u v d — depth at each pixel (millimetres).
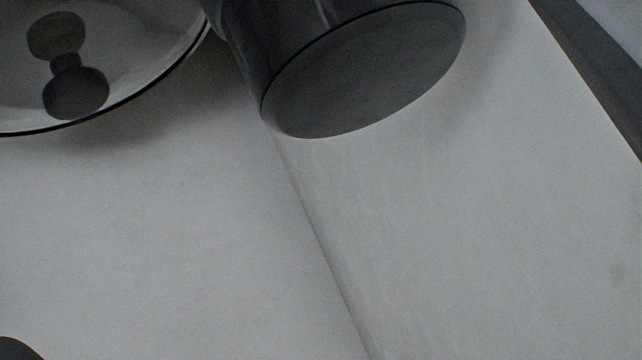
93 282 580
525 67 304
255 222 609
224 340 574
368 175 479
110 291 579
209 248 598
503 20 308
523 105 313
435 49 279
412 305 476
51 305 571
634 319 286
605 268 294
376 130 449
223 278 591
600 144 277
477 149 355
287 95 268
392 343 526
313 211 596
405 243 459
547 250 327
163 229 600
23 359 84
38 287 575
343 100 284
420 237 438
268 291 590
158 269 589
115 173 612
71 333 565
